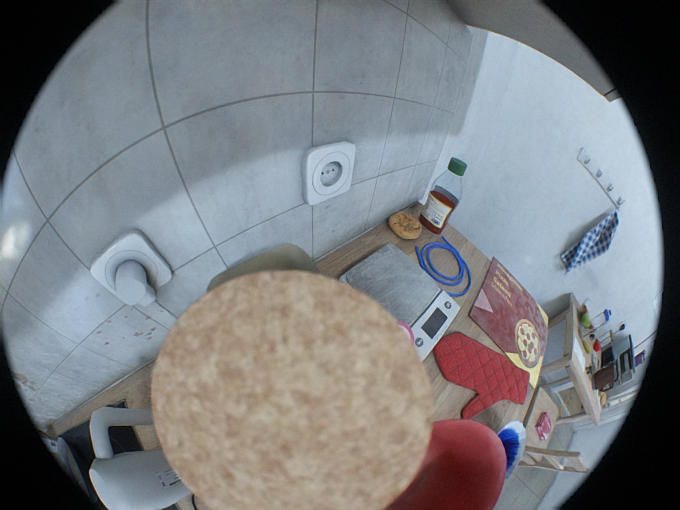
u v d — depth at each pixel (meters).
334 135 0.210
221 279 0.180
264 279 0.071
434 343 0.274
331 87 0.155
